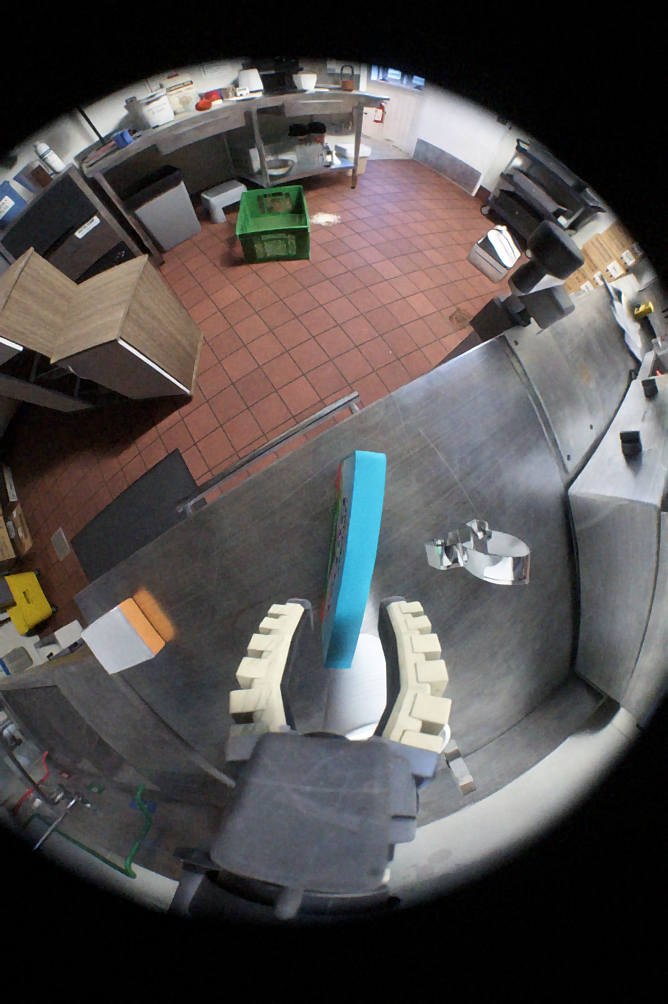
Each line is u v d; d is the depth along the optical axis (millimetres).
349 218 1000
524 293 86
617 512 96
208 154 636
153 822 200
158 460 1185
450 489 200
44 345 519
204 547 227
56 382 847
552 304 105
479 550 198
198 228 1070
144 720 262
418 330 1012
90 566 1266
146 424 1187
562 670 175
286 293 1079
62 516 1291
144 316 637
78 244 618
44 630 1327
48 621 1387
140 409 1189
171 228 965
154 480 1184
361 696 124
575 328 154
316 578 217
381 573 210
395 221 961
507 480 191
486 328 216
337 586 148
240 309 1109
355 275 1031
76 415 1250
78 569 1293
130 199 594
